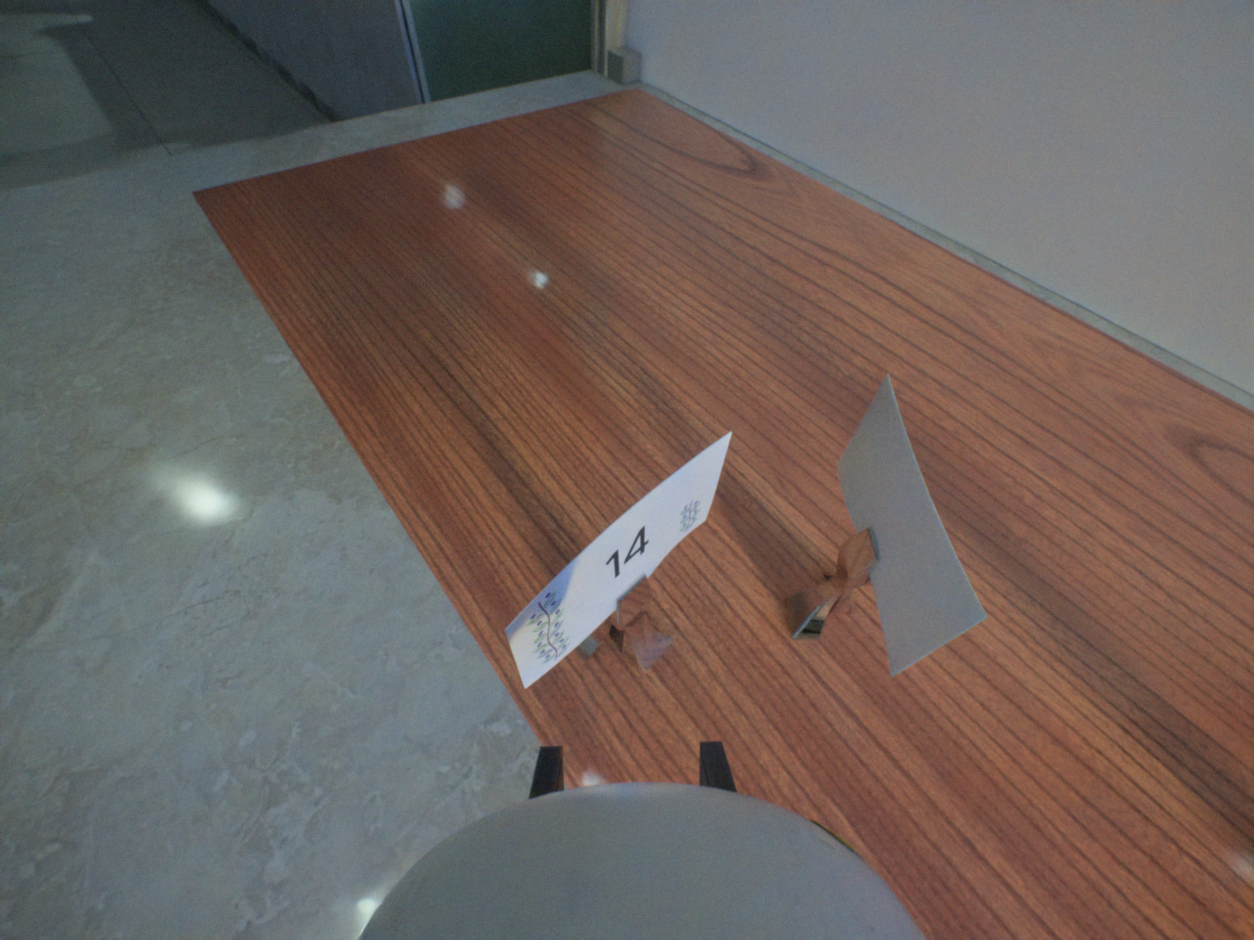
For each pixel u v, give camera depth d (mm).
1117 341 362
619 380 311
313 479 259
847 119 449
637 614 184
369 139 479
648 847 57
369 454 269
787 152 506
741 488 270
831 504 267
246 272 352
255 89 2496
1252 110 283
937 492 275
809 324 353
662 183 459
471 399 296
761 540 252
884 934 54
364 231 389
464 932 51
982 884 178
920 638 155
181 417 277
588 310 349
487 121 516
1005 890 177
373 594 226
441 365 310
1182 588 250
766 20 461
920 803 191
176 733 191
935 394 320
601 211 425
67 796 178
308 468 263
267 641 212
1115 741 207
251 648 210
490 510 253
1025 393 325
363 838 176
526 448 277
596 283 367
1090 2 309
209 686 201
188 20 3022
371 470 263
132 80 2482
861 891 59
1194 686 222
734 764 195
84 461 257
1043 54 336
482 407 292
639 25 568
